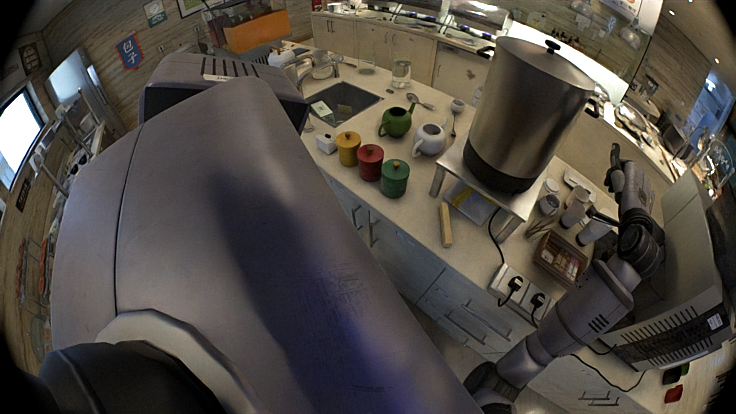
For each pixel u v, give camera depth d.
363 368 0.051
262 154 0.094
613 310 0.262
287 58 1.069
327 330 0.057
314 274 0.066
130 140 0.106
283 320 0.057
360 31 2.742
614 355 0.448
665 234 0.377
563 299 0.373
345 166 0.917
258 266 0.066
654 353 0.286
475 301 0.771
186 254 0.066
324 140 0.921
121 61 1.813
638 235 0.262
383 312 0.064
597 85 1.454
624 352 0.400
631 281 0.257
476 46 2.024
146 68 2.262
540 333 0.385
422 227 0.770
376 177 0.861
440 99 1.220
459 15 1.920
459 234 0.755
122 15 1.350
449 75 2.397
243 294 0.061
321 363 0.051
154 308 0.053
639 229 0.266
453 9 1.915
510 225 0.648
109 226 0.069
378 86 1.288
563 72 0.345
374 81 1.325
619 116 1.424
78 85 1.103
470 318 0.897
